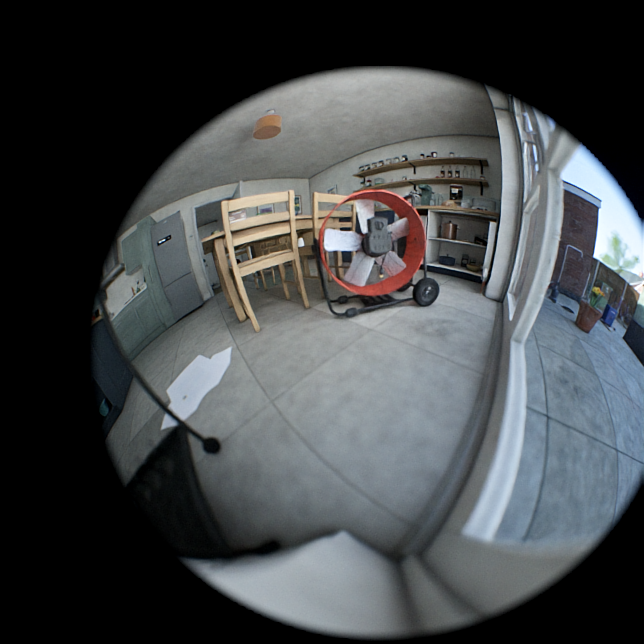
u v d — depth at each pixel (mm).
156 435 249
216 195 1188
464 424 457
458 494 294
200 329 1074
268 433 427
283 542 182
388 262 1027
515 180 572
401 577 107
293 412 498
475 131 592
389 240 805
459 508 233
